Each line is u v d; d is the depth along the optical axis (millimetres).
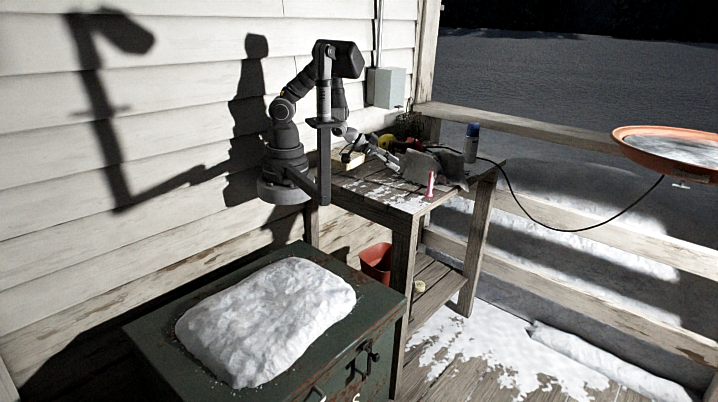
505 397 1478
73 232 893
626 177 1820
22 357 887
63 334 940
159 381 893
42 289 880
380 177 1337
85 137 855
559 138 1401
